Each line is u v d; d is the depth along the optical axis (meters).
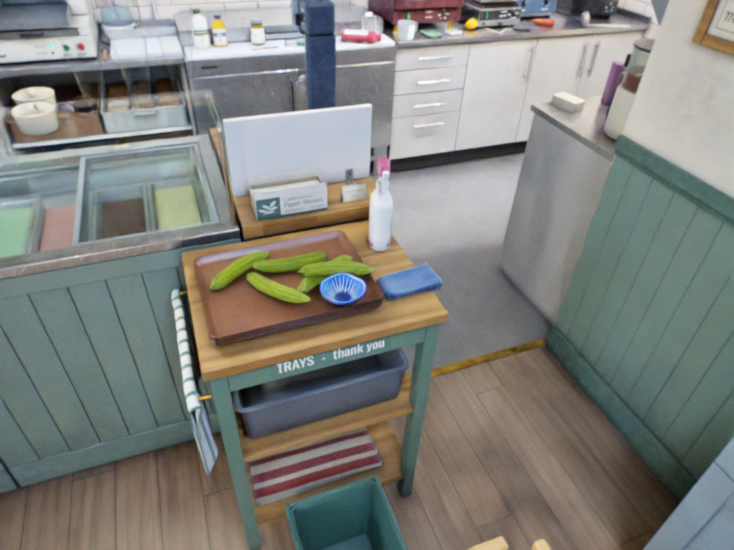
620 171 1.826
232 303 1.250
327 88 1.671
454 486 1.873
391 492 1.847
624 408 2.021
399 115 3.381
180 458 1.922
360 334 1.219
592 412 2.146
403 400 1.544
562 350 2.313
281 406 1.367
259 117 1.480
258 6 3.276
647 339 1.861
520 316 2.583
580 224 2.215
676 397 1.791
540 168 2.388
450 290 2.720
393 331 1.253
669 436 1.854
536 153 2.394
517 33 3.303
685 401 1.759
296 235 1.522
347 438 1.831
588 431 2.074
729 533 1.195
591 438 2.049
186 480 1.856
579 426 2.091
